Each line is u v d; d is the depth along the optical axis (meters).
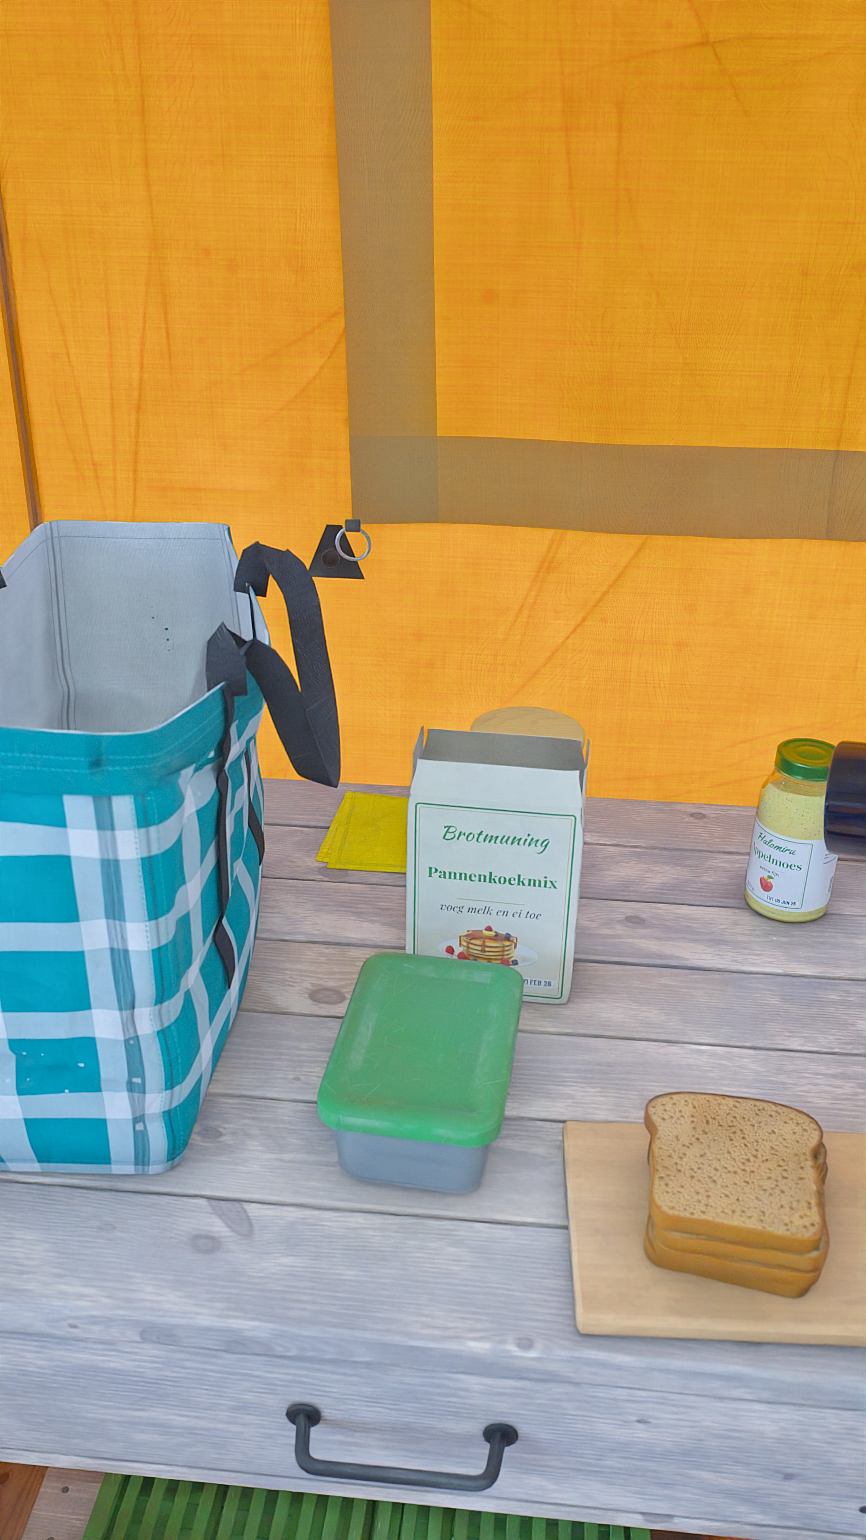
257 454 1.288
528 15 1.079
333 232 1.185
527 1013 1.045
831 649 1.322
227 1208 0.856
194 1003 0.861
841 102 1.087
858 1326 0.760
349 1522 1.222
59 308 1.242
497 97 1.110
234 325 1.232
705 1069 0.987
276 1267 0.813
